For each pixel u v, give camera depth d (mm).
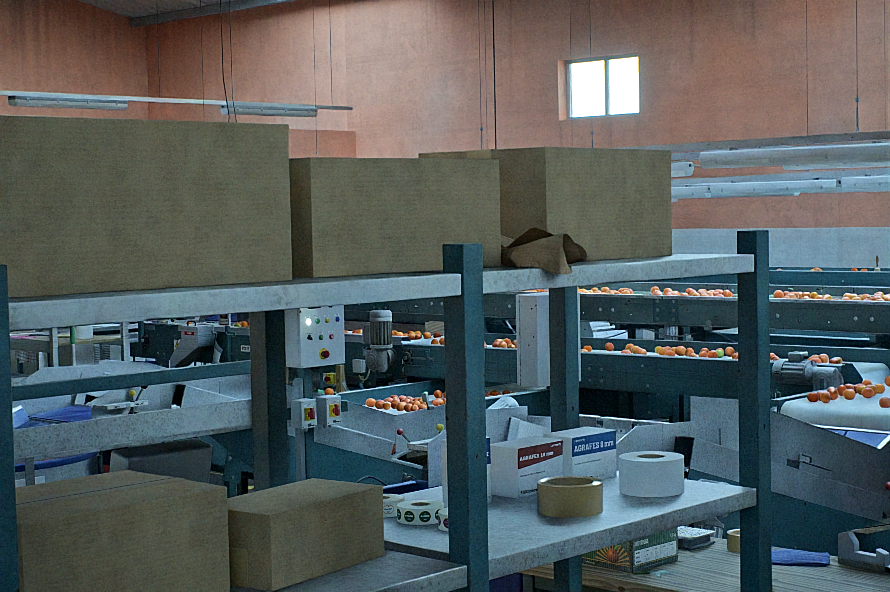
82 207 1761
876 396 7673
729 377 8532
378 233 2140
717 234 15686
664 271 2443
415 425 8813
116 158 1793
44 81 20942
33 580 1779
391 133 18822
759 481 2652
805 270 13014
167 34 21781
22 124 1703
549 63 17062
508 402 9049
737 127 15451
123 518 1867
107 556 1851
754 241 2629
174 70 21718
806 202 14966
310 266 2066
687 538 4481
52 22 21008
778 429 6064
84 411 7883
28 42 20751
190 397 7611
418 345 10179
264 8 20313
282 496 2118
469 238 2261
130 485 2001
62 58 21135
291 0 19532
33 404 7936
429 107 18358
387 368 10230
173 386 7633
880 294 9052
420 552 2246
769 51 15151
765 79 15200
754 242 2629
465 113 17966
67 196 1747
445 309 2127
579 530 2337
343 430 8358
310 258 2065
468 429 2115
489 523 2404
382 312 10149
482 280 2128
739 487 2663
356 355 10603
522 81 17344
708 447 5600
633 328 9882
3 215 1690
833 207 14769
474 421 2123
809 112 14888
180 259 1863
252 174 1940
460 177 2246
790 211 15092
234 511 2026
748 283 2642
